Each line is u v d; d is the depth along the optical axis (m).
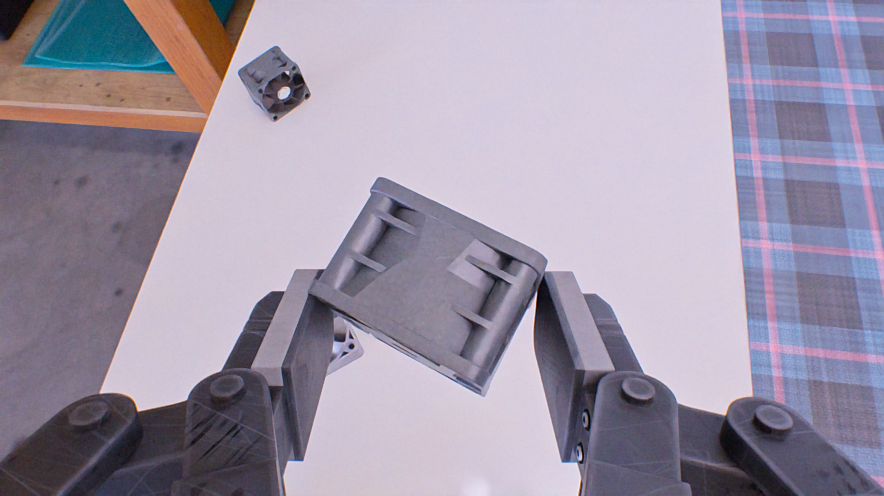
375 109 0.463
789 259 0.372
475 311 0.110
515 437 0.342
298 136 0.459
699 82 0.442
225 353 0.385
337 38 0.503
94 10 1.408
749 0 0.472
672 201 0.400
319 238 0.416
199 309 0.401
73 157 1.584
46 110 1.340
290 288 0.117
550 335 0.117
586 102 0.445
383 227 0.117
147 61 1.303
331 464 0.346
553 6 0.493
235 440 0.079
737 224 0.388
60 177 1.558
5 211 1.526
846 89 0.425
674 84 0.444
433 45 0.487
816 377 0.338
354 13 0.514
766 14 0.464
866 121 0.411
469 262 0.111
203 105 1.186
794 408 0.332
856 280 0.361
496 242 0.111
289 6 0.527
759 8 0.467
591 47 0.469
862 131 0.408
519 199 0.413
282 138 0.460
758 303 0.361
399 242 0.114
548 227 0.401
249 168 0.450
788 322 0.354
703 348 0.354
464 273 0.111
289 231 0.421
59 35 1.378
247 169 0.450
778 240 0.378
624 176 0.413
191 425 0.082
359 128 0.456
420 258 0.112
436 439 0.347
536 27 0.484
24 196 1.542
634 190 0.407
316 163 0.446
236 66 0.501
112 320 1.350
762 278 0.368
